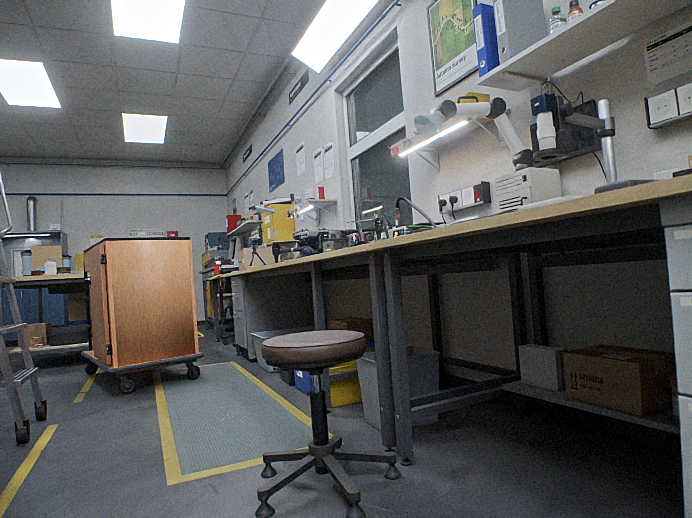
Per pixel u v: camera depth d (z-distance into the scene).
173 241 2.983
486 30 1.710
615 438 1.523
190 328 3.012
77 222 6.957
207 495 1.338
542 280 1.780
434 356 1.851
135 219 7.334
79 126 5.694
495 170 2.033
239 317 3.750
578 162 1.641
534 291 1.777
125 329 2.746
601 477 1.256
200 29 3.764
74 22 3.476
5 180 6.559
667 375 1.229
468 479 1.325
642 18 1.303
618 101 1.483
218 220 7.926
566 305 1.721
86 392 2.873
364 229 2.592
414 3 2.533
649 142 1.397
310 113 4.117
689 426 0.653
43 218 6.753
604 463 1.342
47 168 6.817
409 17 2.587
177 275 2.983
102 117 5.473
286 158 4.831
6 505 1.313
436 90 2.378
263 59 4.385
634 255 1.346
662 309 1.388
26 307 6.042
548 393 1.478
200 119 5.840
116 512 1.254
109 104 5.111
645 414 1.183
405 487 1.308
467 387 1.724
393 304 1.471
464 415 1.922
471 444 1.594
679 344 0.664
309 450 1.350
